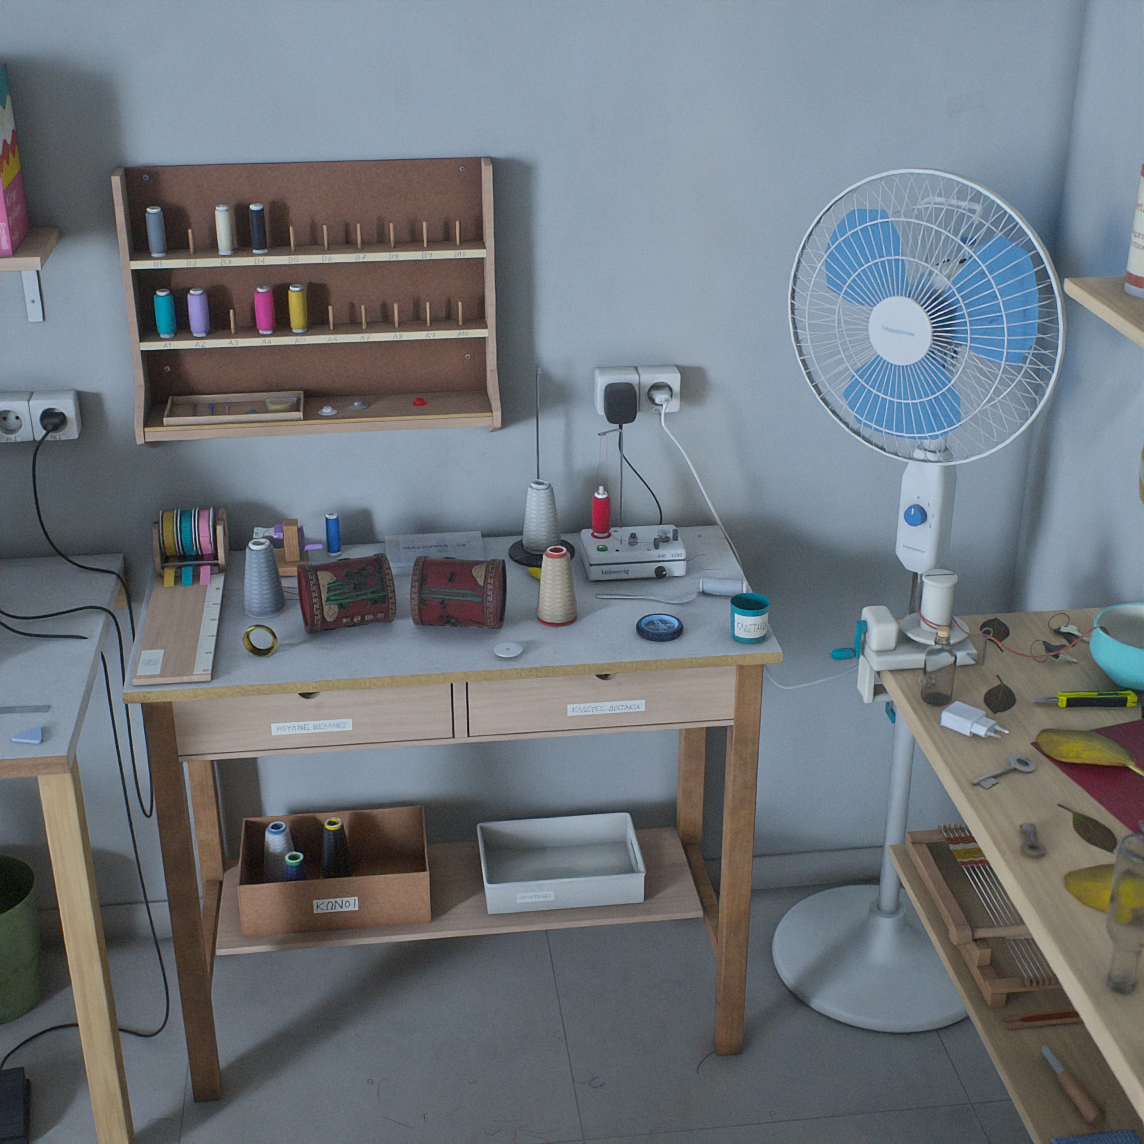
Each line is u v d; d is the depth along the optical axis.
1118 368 2.395
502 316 2.526
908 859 2.451
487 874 2.704
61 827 2.168
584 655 2.308
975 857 2.402
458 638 2.354
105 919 2.898
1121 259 2.367
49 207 2.373
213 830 2.766
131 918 2.904
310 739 2.310
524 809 2.916
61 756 2.077
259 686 2.239
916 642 2.209
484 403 2.512
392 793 2.868
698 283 2.542
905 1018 2.696
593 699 2.339
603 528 2.536
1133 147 2.311
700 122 2.437
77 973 2.271
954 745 2.019
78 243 2.400
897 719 2.651
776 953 2.849
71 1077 2.610
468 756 2.855
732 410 2.640
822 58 2.419
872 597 2.819
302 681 2.244
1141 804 1.901
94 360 2.477
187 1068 2.628
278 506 2.614
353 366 2.523
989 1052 2.101
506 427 2.604
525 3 2.334
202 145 2.363
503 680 2.308
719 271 2.538
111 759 2.771
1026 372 2.675
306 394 2.533
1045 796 1.919
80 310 2.442
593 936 2.923
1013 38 2.441
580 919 2.691
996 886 2.392
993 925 2.311
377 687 2.262
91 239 2.400
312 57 2.330
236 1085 2.594
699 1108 2.548
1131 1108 1.996
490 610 2.324
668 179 2.467
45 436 2.416
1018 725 2.061
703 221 2.501
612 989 2.796
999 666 2.196
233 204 2.397
